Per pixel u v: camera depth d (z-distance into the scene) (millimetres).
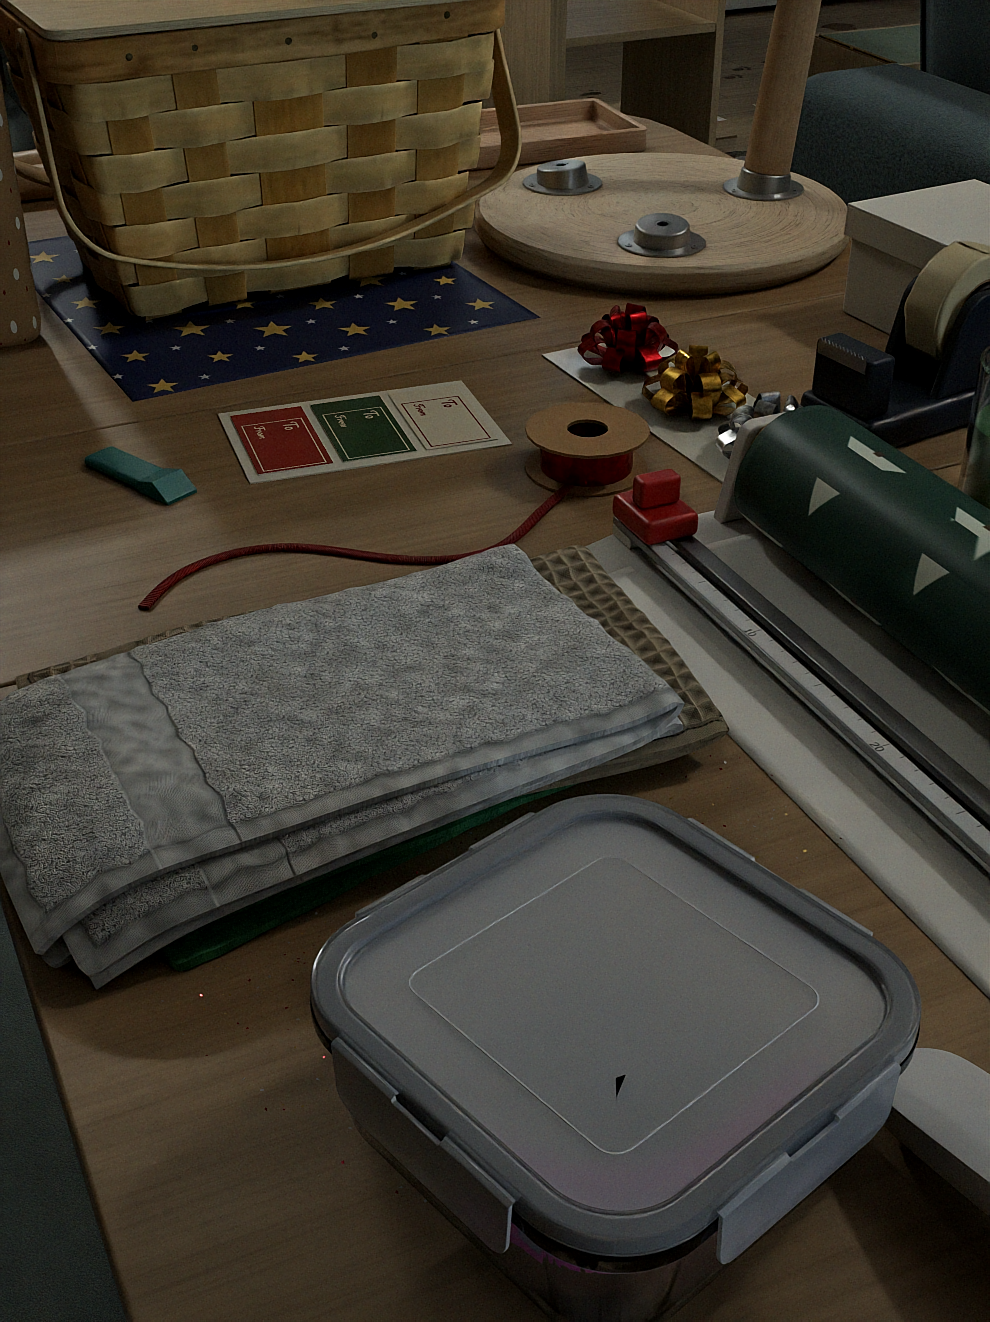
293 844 604
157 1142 526
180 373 1054
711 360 976
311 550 852
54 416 998
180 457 949
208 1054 558
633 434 914
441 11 1087
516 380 1043
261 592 819
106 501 903
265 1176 514
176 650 693
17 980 1620
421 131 1137
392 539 865
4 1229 1371
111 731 646
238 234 1121
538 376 1049
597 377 1044
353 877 628
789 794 678
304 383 1040
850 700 714
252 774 622
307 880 607
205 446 962
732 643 767
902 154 1368
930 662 720
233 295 1149
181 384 1038
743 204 1274
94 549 857
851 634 772
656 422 986
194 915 583
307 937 607
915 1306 475
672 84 3327
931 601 710
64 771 628
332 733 644
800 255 1180
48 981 587
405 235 1150
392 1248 492
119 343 1097
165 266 1081
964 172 1306
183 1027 568
